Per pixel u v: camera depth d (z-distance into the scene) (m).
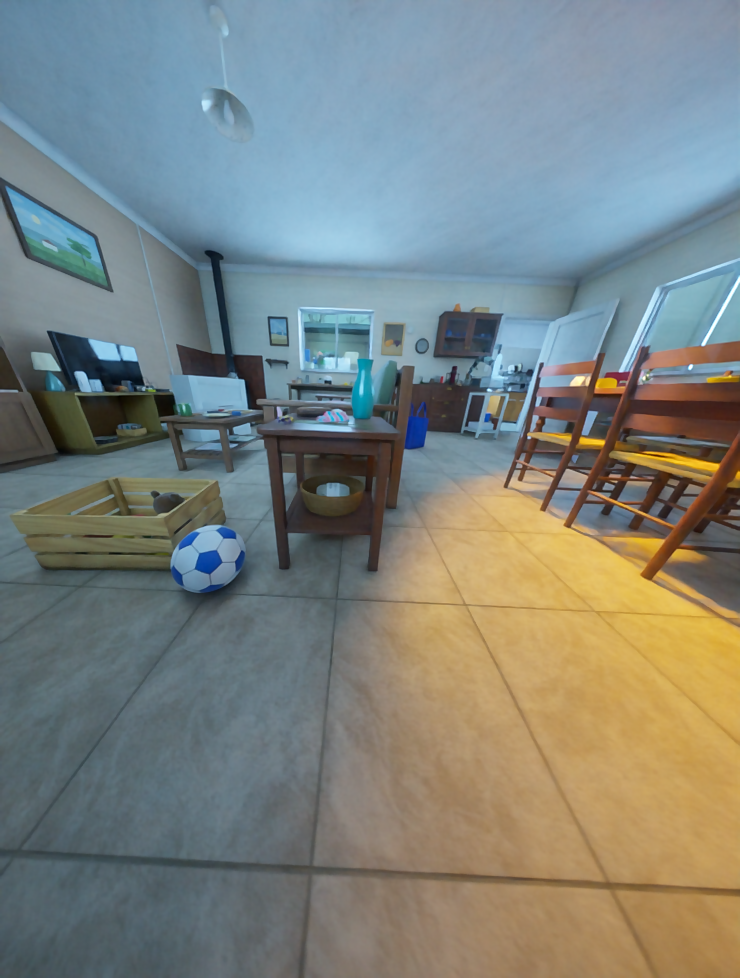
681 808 0.382
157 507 0.861
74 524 0.729
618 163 1.843
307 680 0.528
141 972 0.260
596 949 0.281
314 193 2.254
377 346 4.075
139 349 2.789
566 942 0.284
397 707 0.489
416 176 2.031
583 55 1.277
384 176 2.044
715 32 1.179
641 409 1.094
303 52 1.314
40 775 0.386
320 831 0.348
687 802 0.388
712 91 1.399
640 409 1.098
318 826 0.352
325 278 3.717
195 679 0.520
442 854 0.335
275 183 2.163
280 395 4.433
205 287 3.799
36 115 1.691
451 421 4.125
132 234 2.641
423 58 1.316
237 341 4.093
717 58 1.266
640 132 1.627
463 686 0.530
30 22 1.249
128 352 2.431
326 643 0.607
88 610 0.665
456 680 0.540
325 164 1.960
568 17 1.153
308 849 0.334
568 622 0.694
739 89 1.385
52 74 1.458
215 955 0.269
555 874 0.324
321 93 1.492
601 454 1.070
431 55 1.303
